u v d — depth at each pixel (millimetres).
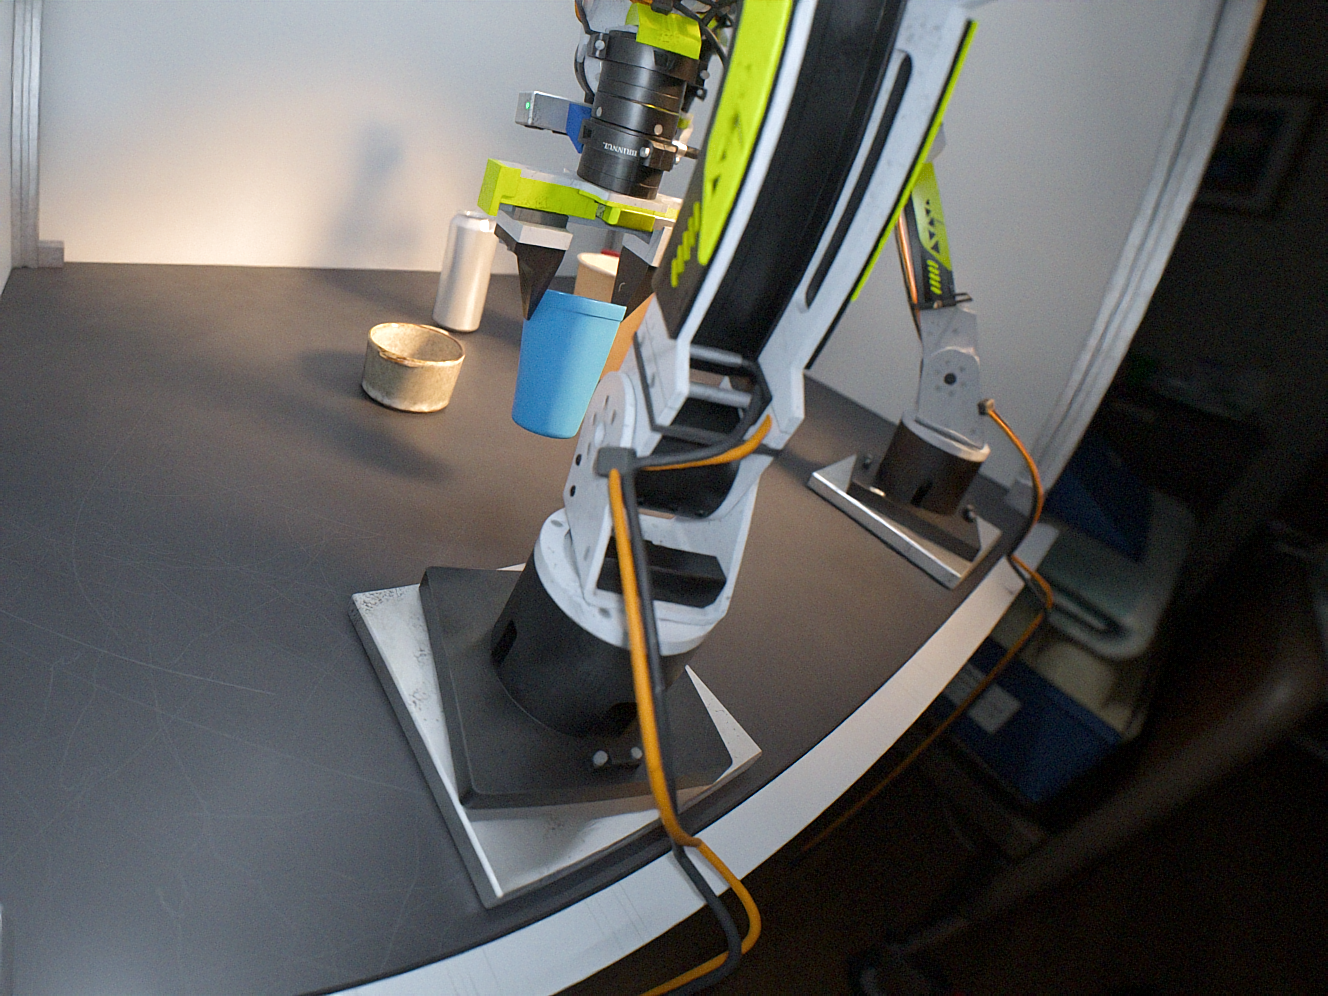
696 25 241
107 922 148
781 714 176
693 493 175
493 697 212
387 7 862
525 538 356
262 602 314
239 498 408
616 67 283
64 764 215
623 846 146
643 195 292
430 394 516
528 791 164
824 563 268
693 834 141
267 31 862
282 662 273
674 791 115
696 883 107
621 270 349
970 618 170
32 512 382
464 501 400
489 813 169
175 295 822
